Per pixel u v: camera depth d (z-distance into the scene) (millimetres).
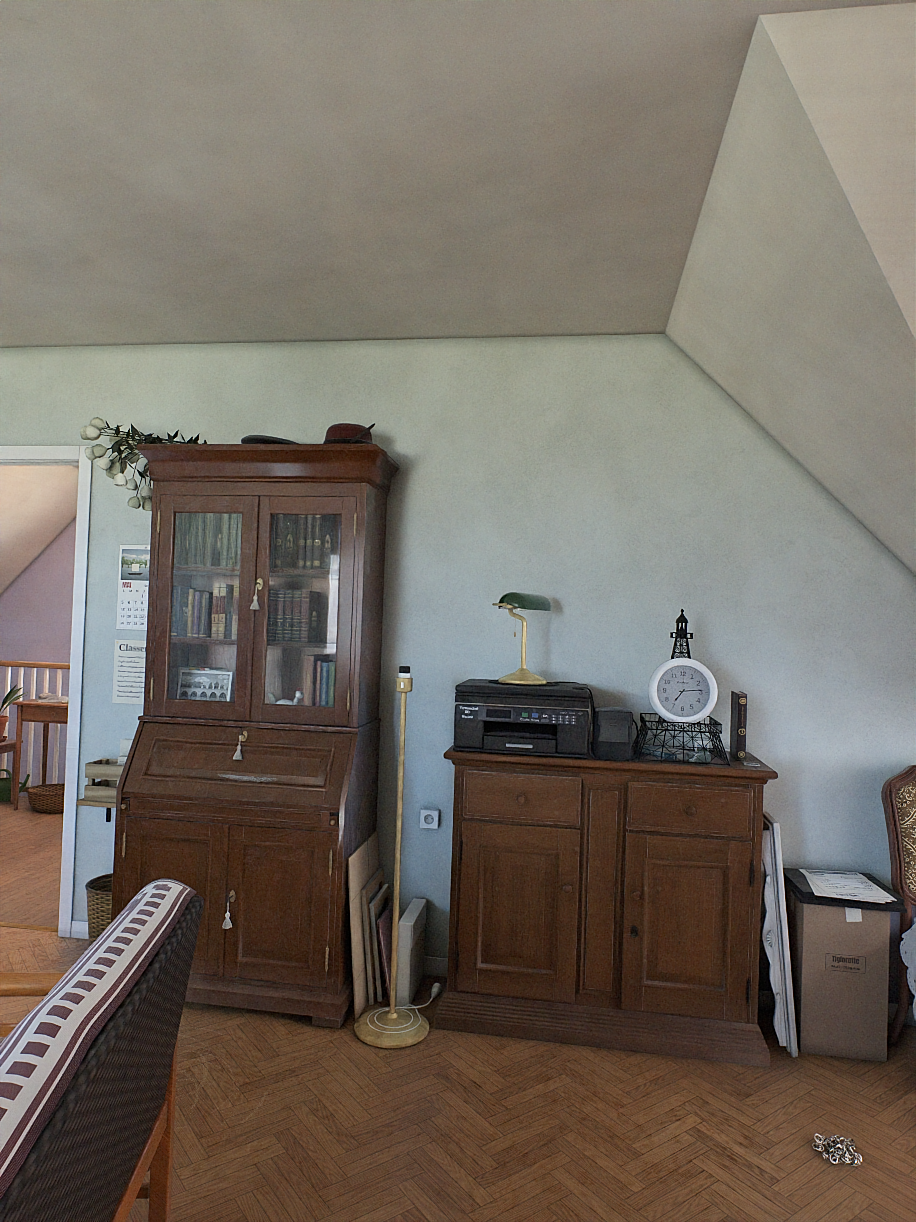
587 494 3109
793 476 2992
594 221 2247
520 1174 2024
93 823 3397
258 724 2930
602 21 1507
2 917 3586
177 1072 2421
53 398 3474
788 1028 2643
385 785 3205
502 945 2722
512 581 3146
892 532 2785
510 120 1812
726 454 3031
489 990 2724
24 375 3499
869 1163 2113
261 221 2314
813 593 2971
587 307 2851
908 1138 2225
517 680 2848
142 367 3413
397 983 2882
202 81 1716
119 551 3408
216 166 2039
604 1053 2615
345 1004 2770
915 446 2213
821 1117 2308
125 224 2360
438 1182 1984
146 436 3067
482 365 3185
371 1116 2239
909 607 2918
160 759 2924
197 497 3011
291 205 2218
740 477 3021
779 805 2971
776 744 2978
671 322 2937
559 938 2692
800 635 2974
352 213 2250
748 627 3004
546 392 3143
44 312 3082
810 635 2969
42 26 1570
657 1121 2262
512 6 1478
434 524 3199
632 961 2653
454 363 3203
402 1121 2222
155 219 2324
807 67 1522
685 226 2258
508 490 3157
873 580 2940
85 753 3410
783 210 1873
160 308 3000
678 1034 2621
